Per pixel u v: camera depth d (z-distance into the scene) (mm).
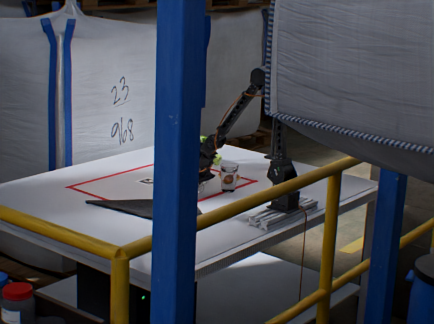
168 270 1922
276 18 1808
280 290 3908
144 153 4141
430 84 1553
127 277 2025
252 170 3924
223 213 2328
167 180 1865
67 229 2124
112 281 2025
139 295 3171
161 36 1787
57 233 2125
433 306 3170
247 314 3645
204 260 2818
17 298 2046
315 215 3332
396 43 1573
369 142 1719
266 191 2520
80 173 3753
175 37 1763
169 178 1859
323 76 1731
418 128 1604
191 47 1782
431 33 1522
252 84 3202
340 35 1668
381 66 1613
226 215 2338
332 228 2933
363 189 3701
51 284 3863
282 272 4120
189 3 1744
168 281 1929
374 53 1616
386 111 1639
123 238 2983
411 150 1646
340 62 1685
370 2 1598
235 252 2905
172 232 1889
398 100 1609
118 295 2027
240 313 3651
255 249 3009
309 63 1752
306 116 1804
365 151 1793
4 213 2249
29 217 2203
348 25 1645
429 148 1602
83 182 3621
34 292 2158
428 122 1585
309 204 3337
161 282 1945
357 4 1622
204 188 3613
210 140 3376
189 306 1987
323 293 2985
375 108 1656
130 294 3181
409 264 4069
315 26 1716
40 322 1948
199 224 2240
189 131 1839
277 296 3841
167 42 1780
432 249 3625
